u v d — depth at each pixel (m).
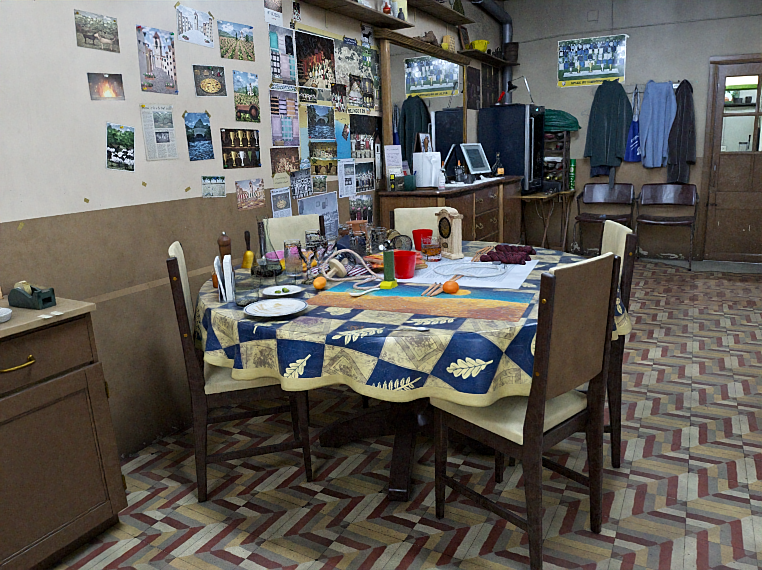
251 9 2.718
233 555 1.719
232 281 1.803
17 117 1.811
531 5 5.891
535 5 5.871
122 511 1.952
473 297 1.736
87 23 1.990
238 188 2.756
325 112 3.331
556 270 1.356
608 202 5.868
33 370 1.543
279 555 1.714
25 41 1.805
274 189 2.991
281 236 2.702
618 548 1.673
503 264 2.203
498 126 5.433
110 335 2.199
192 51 2.428
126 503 1.833
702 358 3.114
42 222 1.921
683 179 5.410
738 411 2.479
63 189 1.977
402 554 1.699
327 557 1.698
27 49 1.814
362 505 1.950
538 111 5.445
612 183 5.789
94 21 2.013
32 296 1.608
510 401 1.650
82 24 1.973
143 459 2.299
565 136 5.722
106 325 2.180
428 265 2.241
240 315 1.645
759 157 5.199
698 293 4.446
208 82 2.525
